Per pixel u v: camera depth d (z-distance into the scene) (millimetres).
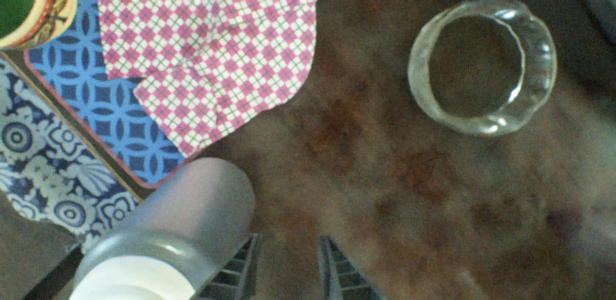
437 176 406
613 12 381
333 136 399
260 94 385
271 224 413
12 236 1408
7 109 677
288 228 414
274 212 411
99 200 703
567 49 387
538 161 405
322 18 381
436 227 415
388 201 410
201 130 384
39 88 389
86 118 391
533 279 425
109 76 382
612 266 424
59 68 383
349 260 149
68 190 700
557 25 383
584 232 418
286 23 377
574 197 411
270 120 396
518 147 402
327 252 156
